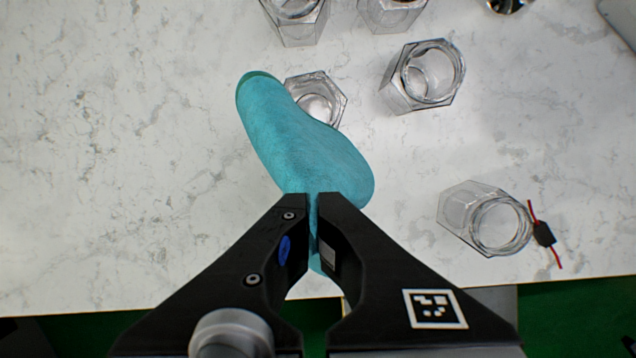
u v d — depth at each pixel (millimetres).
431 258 448
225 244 454
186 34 420
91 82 431
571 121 419
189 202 448
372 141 430
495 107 420
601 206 432
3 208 458
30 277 470
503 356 67
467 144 427
